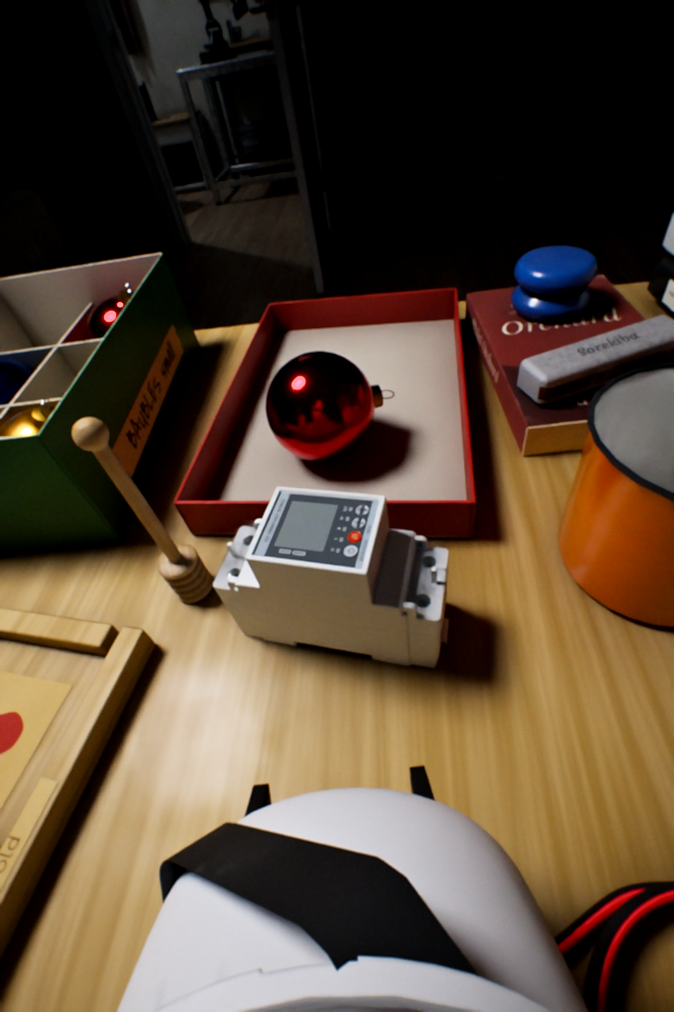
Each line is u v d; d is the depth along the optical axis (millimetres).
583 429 264
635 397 201
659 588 181
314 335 408
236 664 218
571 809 163
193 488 273
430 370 348
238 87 3618
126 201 2732
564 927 144
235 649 223
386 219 2286
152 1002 64
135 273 378
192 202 3647
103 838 178
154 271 349
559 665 196
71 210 2784
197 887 82
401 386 339
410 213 2260
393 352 372
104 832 179
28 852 165
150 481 314
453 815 93
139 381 314
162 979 67
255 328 440
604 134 1991
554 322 333
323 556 166
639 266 1943
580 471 196
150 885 166
